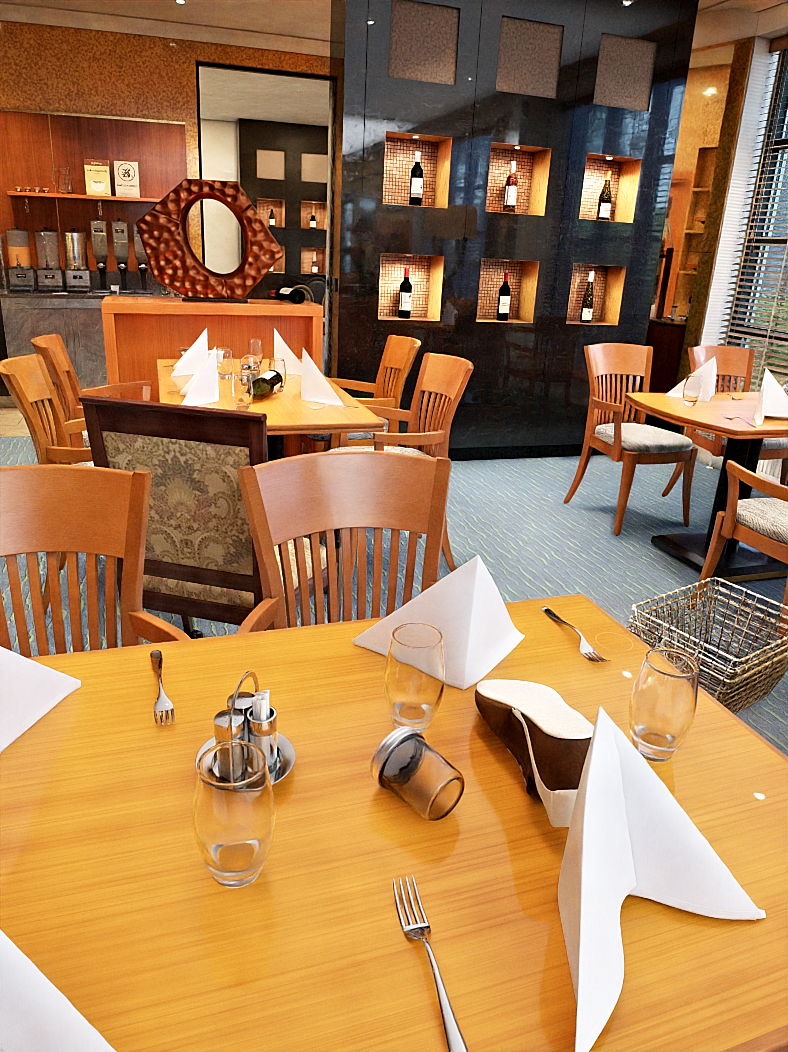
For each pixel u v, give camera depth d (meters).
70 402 3.054
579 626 1.222
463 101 4.081
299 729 0.926
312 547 1.573
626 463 3.645
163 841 0.740
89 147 5.849
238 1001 0.584
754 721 2.259
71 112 5.735
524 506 4.111
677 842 0.664
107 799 0.791
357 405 2.841
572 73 4.205
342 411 2.725
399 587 3.048
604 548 3.571
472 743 0.916
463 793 0.829
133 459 1.796
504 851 0.750
